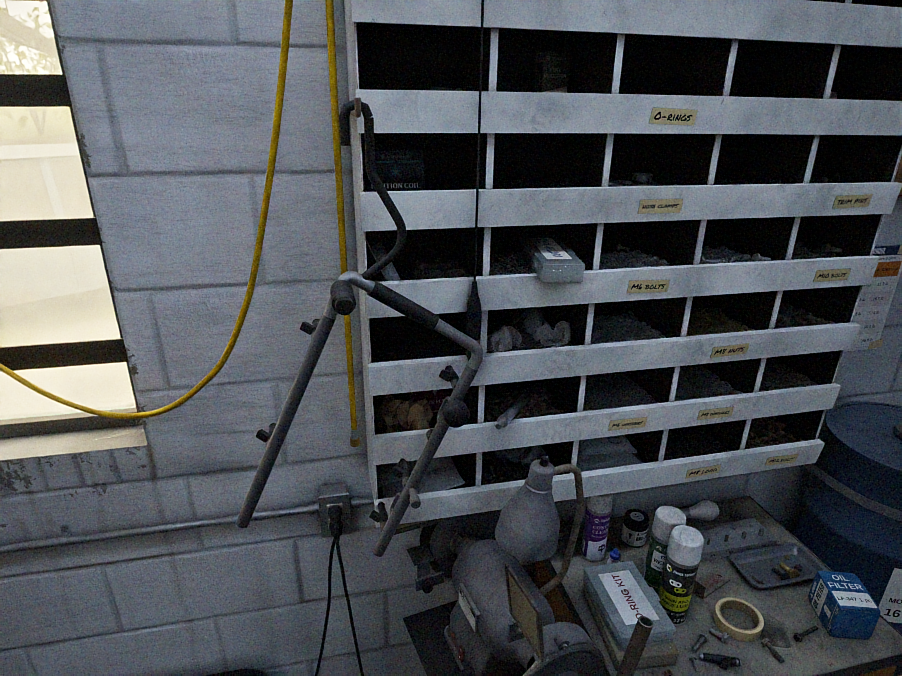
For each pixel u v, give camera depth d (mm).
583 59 1024
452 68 1034
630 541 1434
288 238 1087
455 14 824
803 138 1074
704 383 1320
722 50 973
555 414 1188
